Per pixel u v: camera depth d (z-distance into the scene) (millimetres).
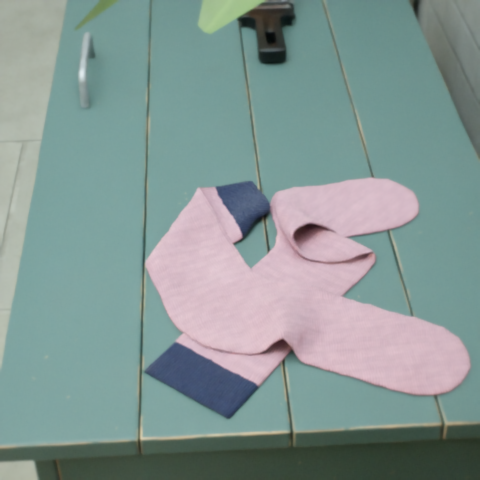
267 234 938
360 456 792
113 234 938
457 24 1660
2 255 1762
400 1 1324
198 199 946
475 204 967
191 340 820
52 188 998
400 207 960
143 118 1100
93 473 788
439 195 979
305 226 928
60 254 915
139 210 967
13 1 2573
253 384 780
